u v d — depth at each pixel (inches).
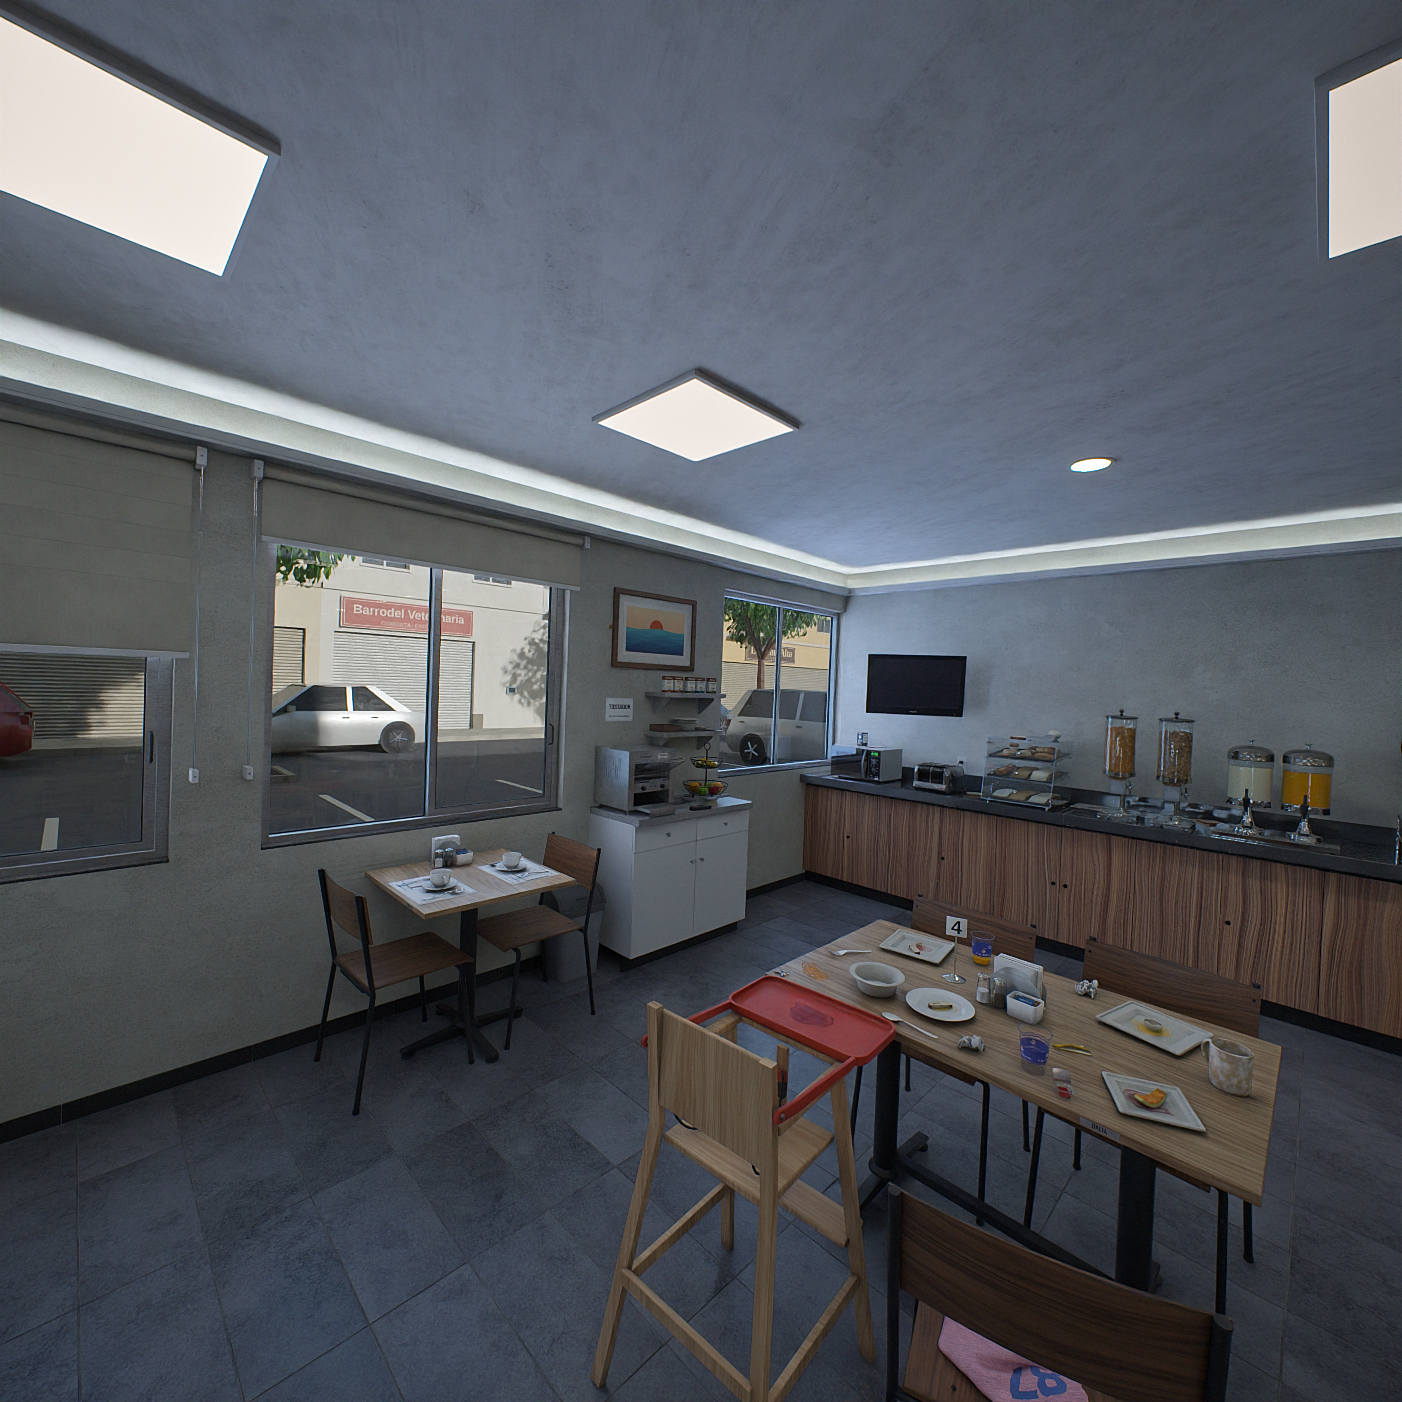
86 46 42.93
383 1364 60.09
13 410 82.43
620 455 117.59
